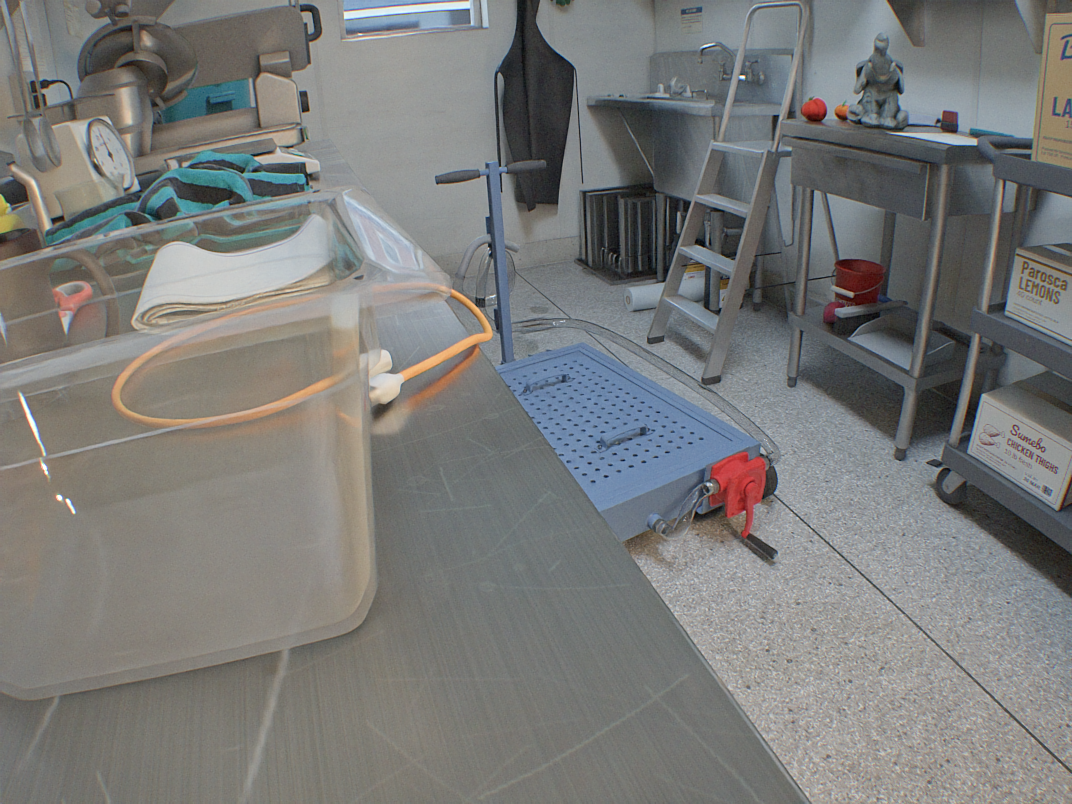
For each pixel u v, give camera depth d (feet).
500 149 10.660
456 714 0.510
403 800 0.439
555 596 0.627
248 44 4.932
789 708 3.715
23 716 0.485
